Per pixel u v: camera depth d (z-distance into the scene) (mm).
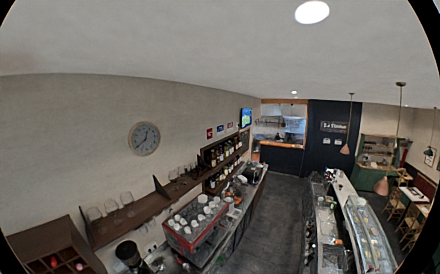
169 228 1086
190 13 286
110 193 783
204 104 1714
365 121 2599
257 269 1413
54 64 358
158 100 1123
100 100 711
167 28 349
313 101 3457
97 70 608
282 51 517
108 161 782
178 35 402
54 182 463
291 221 2294
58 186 481
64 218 455
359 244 635
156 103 1108
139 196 998
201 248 1134
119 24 276
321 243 1039
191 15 295
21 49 151
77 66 472
